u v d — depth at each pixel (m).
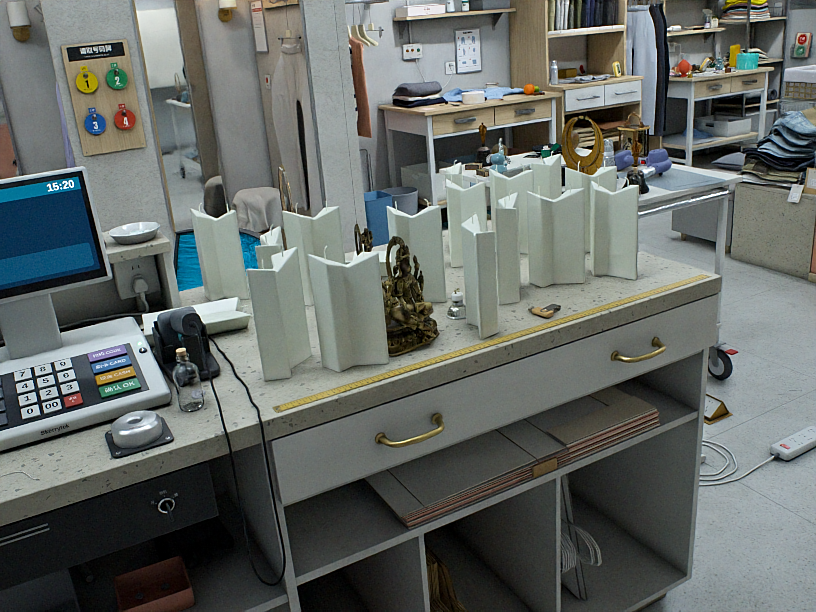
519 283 1.620
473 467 1.524
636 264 1.603
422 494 1.457
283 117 4.595
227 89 4.980
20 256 1.259
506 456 1.549
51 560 1.067
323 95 3.892
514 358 1.379
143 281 1.605
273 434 1.182
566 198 1.562
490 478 1.484
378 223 4.975
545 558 1.712
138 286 1.603
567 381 1.465
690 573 1.894
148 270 1.630
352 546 1.378
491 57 5.873
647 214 2.513
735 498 2.335
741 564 2.061
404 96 5.289
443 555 2.039
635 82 5.811
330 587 1.955
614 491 2.074
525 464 1.529
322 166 3.997
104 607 1.306
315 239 1.595
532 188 1.774
